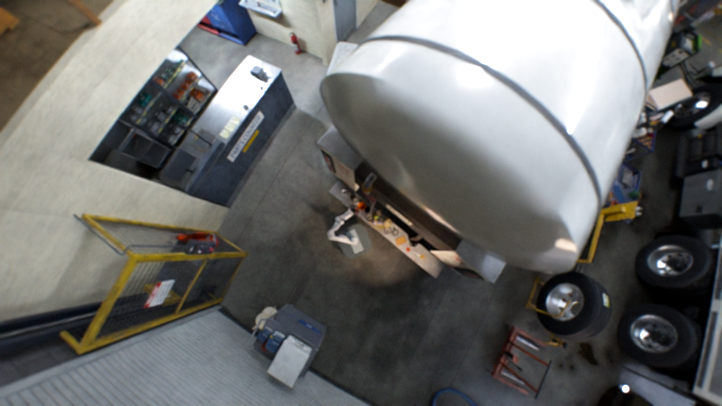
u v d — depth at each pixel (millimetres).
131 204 2007
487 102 950
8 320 1245
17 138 1097
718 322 2188
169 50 1668
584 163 986
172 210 2531
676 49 3526
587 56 1040
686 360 2335
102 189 1696
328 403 2671
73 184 1481
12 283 1338
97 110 1420
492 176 981
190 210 2815
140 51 1486
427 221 2181
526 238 1142
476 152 964
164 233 2565
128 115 3040
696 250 2718
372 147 1561
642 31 1176
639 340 2983
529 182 922
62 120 1262
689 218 3039
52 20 1241
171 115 3474
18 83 1139
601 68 1050
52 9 1263
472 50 1030
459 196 1270
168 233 2392
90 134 1447
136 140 3354
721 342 2108
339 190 3132
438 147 1065
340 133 1826
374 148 1551
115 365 1617
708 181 2906
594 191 1044
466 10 1136
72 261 1690
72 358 1493
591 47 1053
